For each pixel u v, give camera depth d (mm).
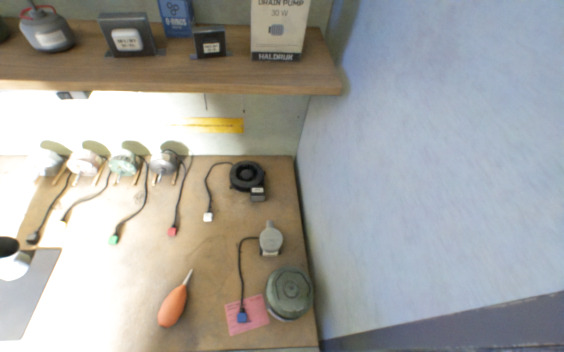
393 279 330
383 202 354
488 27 199
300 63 493
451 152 236
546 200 161
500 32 190
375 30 375
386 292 347
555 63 156
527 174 172
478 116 208
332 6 564
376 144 373
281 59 489
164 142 901
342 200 507
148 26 450
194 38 453
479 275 207
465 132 220
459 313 224
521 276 176
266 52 477
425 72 270
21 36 509
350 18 466
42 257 702
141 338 602
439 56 250
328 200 595
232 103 771
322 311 644
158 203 824
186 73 456
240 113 804
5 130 831
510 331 180
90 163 825
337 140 534
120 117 802
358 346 428
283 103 778
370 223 391
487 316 197
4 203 800
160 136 876
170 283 679
